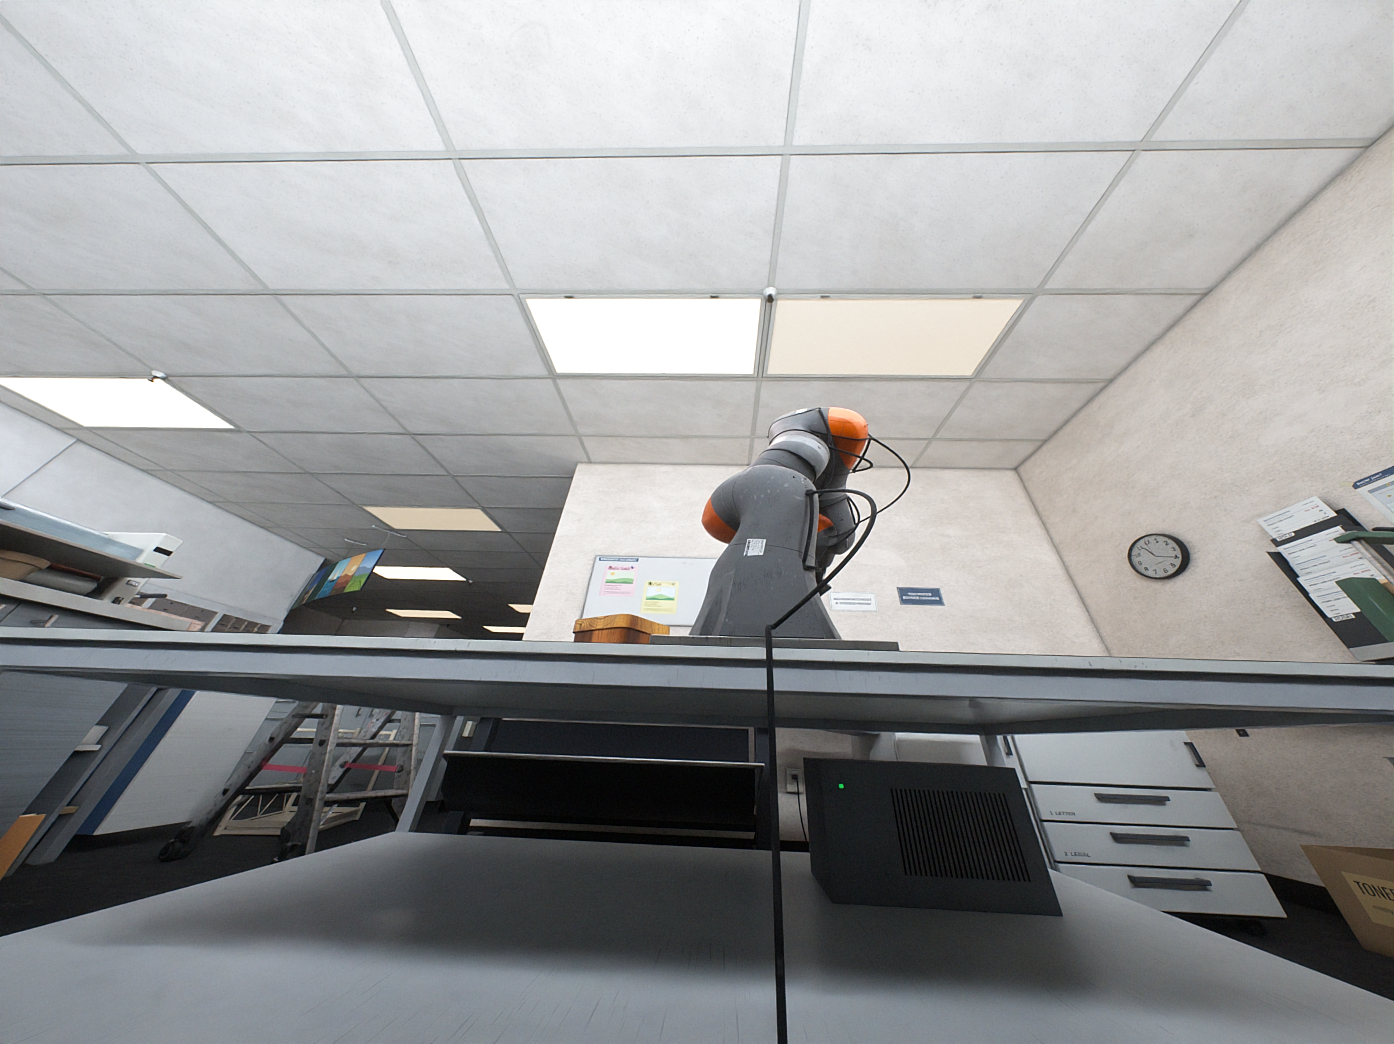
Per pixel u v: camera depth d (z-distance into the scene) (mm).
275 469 3901
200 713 2045
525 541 5151
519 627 9244
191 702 2008
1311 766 1704
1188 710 864
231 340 2607
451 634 9629
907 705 998
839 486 1178
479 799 1633
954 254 2010
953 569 2971
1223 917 1390
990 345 2447
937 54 1435
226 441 3541
